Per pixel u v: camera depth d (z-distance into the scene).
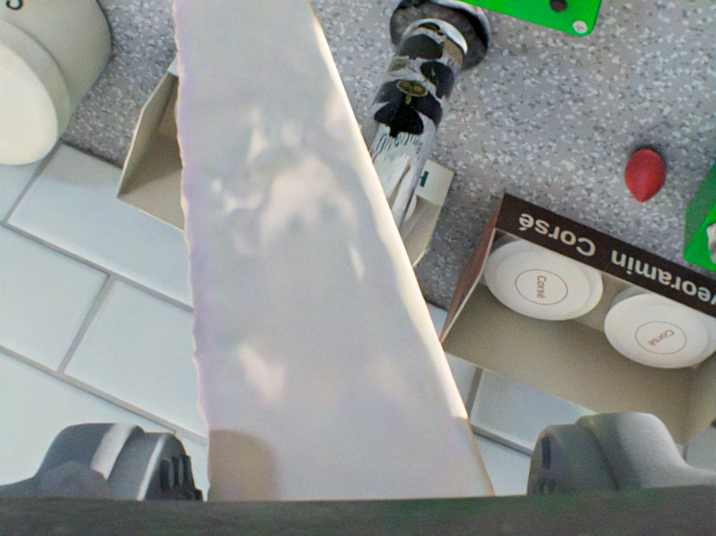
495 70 0.534
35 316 0.597
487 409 0.651
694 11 0.471
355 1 0.527
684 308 0.595
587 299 0.613
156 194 0.616
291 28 0.188
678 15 0.476
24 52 0.525
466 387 0.655
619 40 0.497
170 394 0.595
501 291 0.630
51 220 0.637
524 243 0.597
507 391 0.663
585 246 0.586
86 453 0.085
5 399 0.562
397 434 0.104
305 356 0.116
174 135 0.640
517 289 0.622
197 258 0.134
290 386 0.112
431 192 0.581
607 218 0.587
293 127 0.158
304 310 0.122
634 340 0.625
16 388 0.568
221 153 0.155
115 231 0.646
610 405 0.626
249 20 0.195
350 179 0.143
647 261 0.591
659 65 0.500
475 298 0.650
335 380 0.112
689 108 0.513
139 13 0.575
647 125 0.530
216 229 0.139
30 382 0.573
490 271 0.623
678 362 0.630
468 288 0.584
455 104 0.559
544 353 0.638
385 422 0.106
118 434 0.089
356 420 0.107
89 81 0.583
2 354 0.577
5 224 0.628
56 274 0.616
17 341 0.584
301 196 0.142
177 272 0.642
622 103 0.524
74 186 0.656
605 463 0.083
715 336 0.606
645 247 0.594
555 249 0.579
